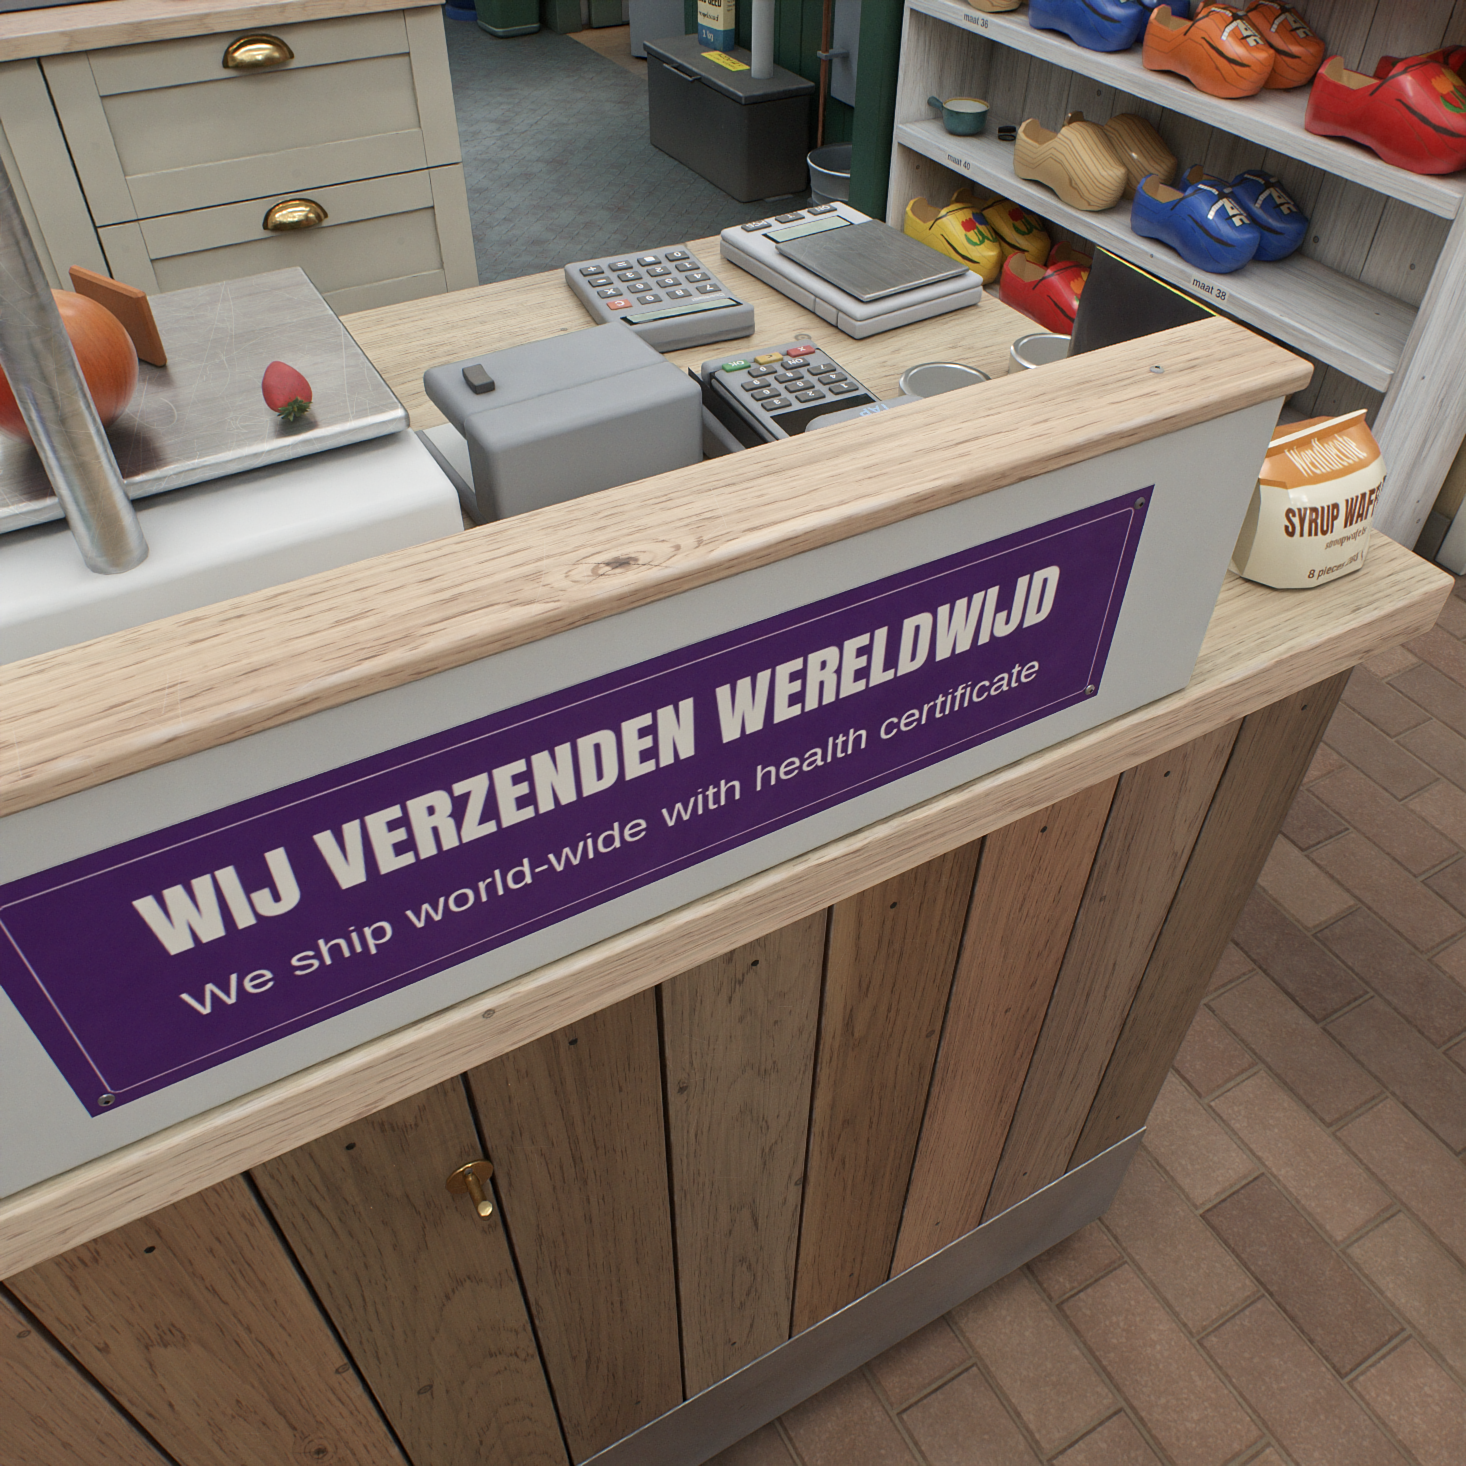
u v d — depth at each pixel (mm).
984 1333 1285
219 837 380
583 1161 680
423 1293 681
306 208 1930
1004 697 554
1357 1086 1500
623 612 409
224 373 660
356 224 2007
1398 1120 1467
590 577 397
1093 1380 1252
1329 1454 1202
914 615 486
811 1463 1194
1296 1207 1390
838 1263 994
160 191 1828
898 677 505
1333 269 2264
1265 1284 1324
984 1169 1033
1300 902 1710
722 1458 1197
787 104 3470
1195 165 2366
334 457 634
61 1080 409
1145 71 2212
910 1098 859
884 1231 1002
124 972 394
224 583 582
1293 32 2080
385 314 950
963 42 2794
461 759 411
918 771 556
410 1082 499
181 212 1864
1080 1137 1117
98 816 354
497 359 730
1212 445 517
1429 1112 1475
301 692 358
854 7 3229
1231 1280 1327
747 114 3429
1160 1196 1396
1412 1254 1348
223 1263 569
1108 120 2475
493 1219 670
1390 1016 1575
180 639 373
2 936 362
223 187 1867
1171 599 575
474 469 695
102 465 530
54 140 1721
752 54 3471
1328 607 689
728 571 414
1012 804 607
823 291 932
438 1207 634
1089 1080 1029
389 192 1995
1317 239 2277
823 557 440
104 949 384
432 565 401
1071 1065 984
